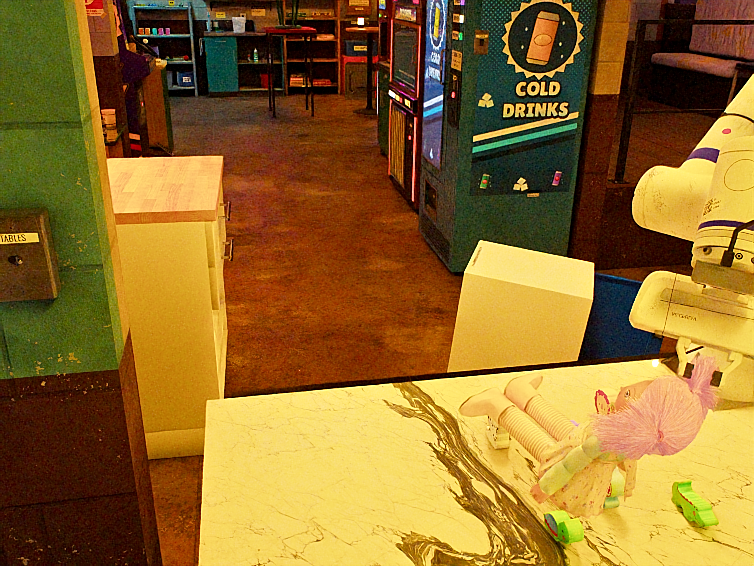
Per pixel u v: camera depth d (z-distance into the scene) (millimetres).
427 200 4622
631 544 1116
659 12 7657
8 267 960
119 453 1147
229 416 1428
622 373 1607
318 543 1109
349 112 9431
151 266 2292
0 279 964
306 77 9392
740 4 6303
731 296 854
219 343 2775
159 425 2522
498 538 1124
